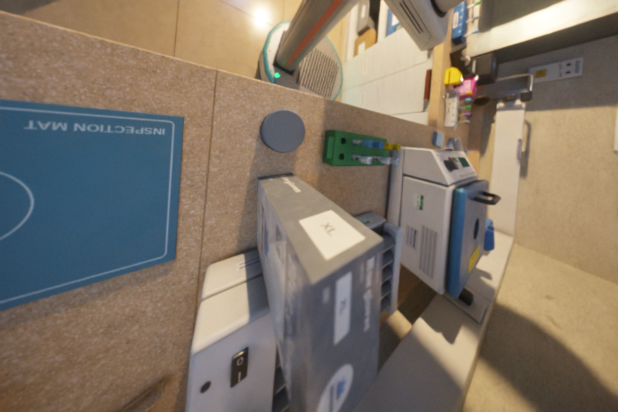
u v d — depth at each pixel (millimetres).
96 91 163
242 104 242
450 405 256
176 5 817
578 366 351
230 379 147
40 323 151
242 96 241
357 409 245
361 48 1334
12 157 137
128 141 175
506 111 839
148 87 184
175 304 207
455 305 420
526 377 327
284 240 119
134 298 186
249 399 162
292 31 623
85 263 162
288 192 196
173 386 210
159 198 192
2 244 136
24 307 145
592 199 647
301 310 89
